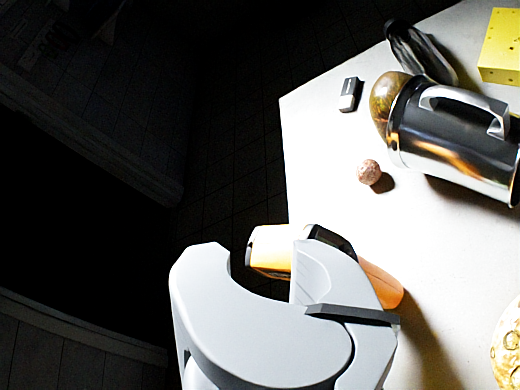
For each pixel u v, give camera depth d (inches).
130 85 89.69
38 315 50.85
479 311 12.37
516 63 14.34
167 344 69.22
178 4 109.74
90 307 94.34
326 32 84.25
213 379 4.37
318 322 4.92
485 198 14.25
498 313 11.80
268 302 5.40
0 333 44.98
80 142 73.01
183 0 108.68
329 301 5.38
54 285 116.82
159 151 89.36
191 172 91.94
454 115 12.81
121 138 80.87
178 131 98.20
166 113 97.04
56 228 139.30
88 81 78.62
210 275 6.16
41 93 66.40
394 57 21.57
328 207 19.76
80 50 79.68
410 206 16.62
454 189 15.46
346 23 81.01
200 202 83.75
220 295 5.57
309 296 7.09
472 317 12.45
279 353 4.36
